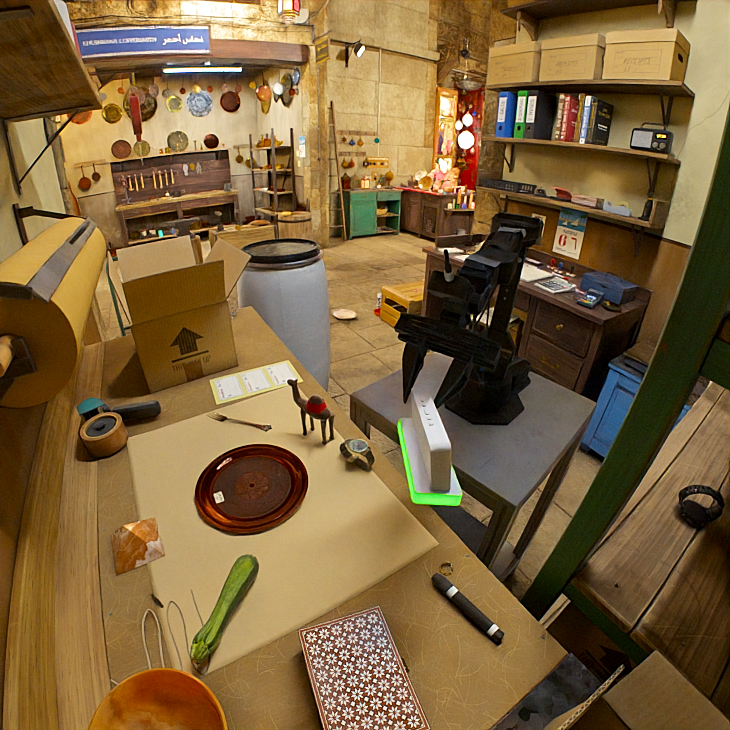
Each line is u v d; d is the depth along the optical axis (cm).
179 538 57.4
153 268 109.8
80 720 32.1
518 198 240.1
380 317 341.2
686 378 28.1
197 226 635.4
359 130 582.5
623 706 25.8
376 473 71.8
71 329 39.7
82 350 111.5
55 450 66.5
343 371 266.7
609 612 40.3
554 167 208.6
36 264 41.1
